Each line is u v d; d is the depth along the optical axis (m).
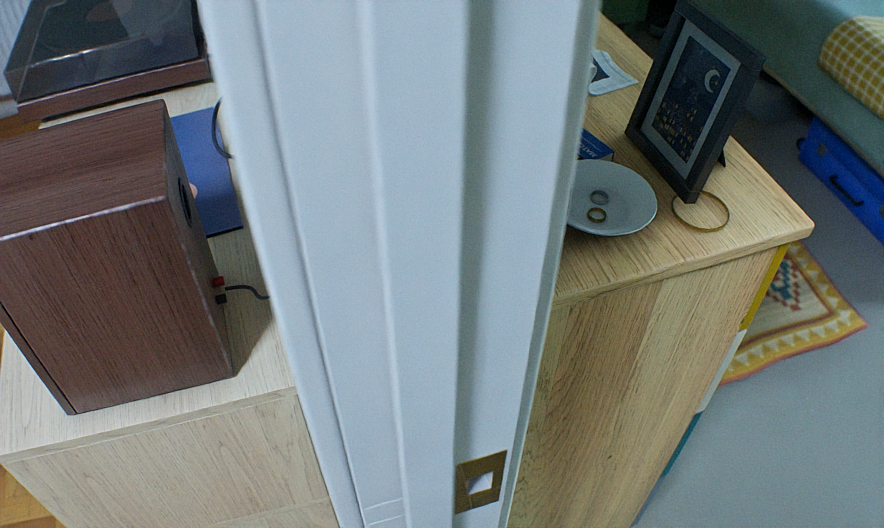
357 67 0.208
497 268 0.299
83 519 0.806
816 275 1.936
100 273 0.581
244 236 0.904
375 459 0.384
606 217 0.704
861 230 2.088
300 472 0.882
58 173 0.575
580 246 0.682
